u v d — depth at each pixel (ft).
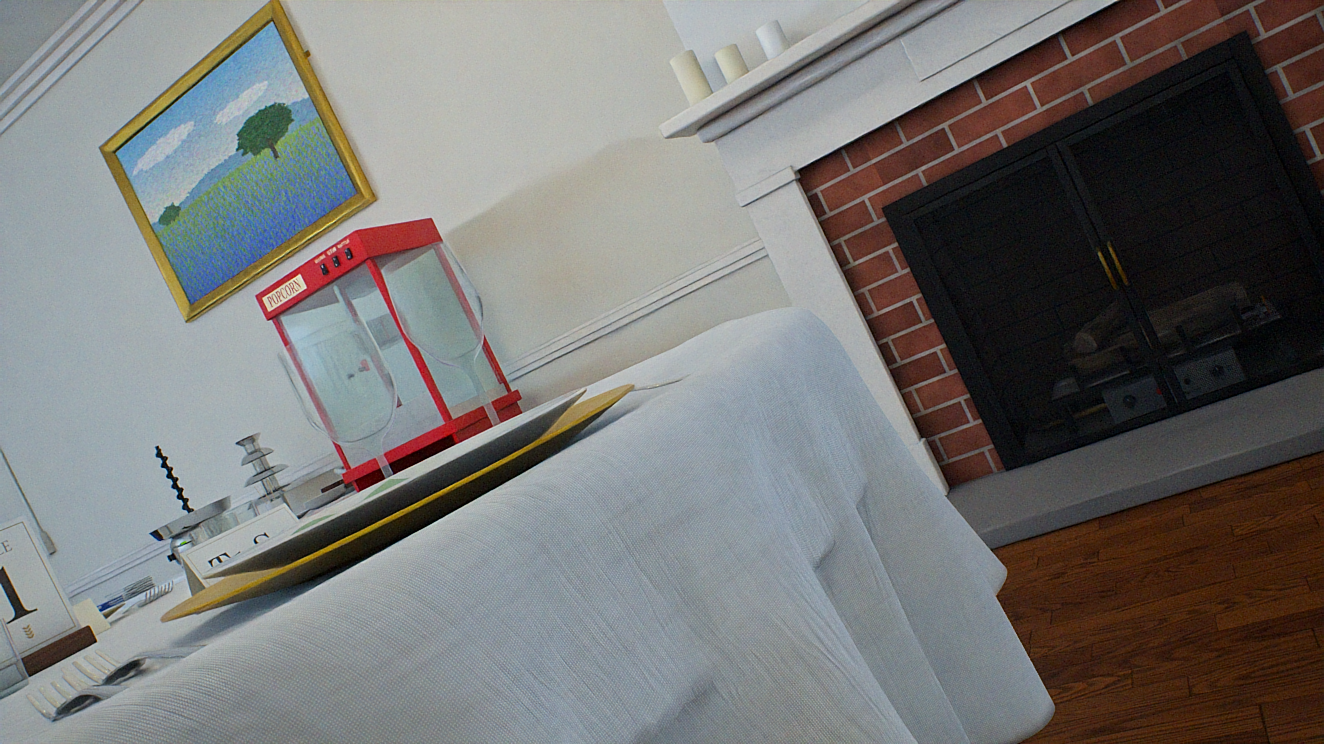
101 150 14.437
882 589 2.291
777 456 2.169
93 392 15.874
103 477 16.244
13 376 16.599
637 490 1.764
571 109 11.418
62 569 17.241
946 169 8.475
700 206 11.050
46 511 17.058
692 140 10.917
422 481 1.804
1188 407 8.049
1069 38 7.882
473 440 2.612
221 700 1.314
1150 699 4.825
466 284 12.537
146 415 15.490
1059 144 8.000
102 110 14.410
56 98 14.733
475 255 12.387
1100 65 7.838
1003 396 9.419
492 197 12.101
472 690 1.453
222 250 14.023
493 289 12.392
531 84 11.551
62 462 16.585
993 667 2.601
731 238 10.988
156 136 14.044
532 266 12.091
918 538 2.636
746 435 2.050
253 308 14.085
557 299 12.053
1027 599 6.523
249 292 14.048
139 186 14.396
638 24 10.869
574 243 11.789
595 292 11.822
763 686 1.804
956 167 8.439
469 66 11.827
